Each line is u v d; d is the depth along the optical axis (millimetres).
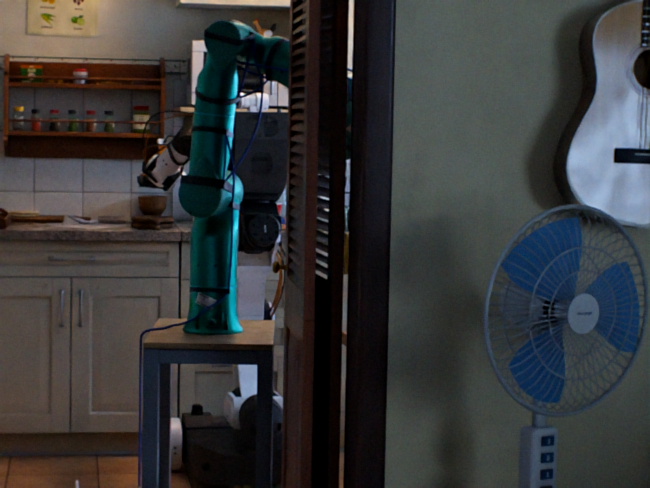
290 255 3908
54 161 6708
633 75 3351
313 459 3807
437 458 3492
